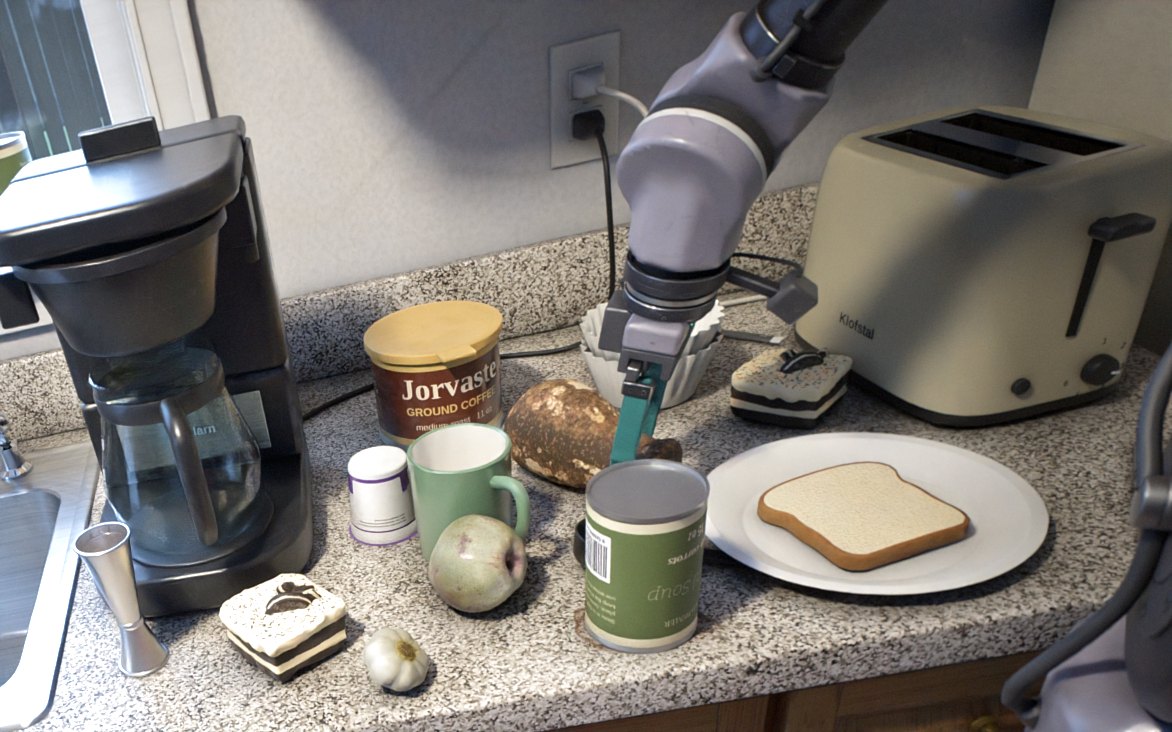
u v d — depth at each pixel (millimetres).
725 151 593
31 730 763
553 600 753
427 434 804
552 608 746
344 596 815
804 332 957
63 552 968
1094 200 704
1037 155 745
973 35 981
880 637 653
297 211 1071
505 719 690
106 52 1040
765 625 683
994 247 728
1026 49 990
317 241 1091
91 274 658
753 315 1061
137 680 785
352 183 1055
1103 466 740
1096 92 904
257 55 980
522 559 732
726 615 699
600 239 1076
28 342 1155
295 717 711
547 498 866
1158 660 277
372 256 1102
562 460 832
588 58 983
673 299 684
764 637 674
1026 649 660
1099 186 701
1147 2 837
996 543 686
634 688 674
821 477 776
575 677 682
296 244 1093
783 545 745
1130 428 769
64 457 1143
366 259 1104
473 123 1021
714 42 586
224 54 979
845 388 874
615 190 1064
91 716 761
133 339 706
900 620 659
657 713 720
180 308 702
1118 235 688
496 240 1094
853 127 1031
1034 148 757
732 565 735
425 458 813
